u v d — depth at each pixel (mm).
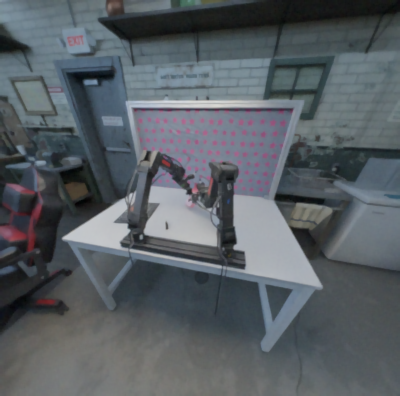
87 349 983
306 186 1503
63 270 1403
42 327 1084
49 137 2393
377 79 1322
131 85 1768
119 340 1028
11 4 1633
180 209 1081
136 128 1221
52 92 2016
